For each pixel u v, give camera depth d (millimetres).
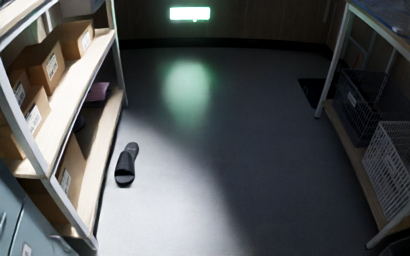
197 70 1918
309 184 1225
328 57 2169
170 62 1995
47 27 1204
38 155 583
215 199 1165
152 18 1990
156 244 998
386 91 1411
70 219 775
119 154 1333
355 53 1736
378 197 986
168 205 1135
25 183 780
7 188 474
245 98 1694
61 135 720
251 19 2032
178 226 1063
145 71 1900
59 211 832
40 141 698
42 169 600
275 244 1006
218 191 1196
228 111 1598
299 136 1461
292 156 1354
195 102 1650
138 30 2051
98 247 959
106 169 1260
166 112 1577
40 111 728
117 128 1469
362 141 1239
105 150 1176
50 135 717
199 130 1476
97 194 1011
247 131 1480
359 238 998
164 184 1214
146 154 1341
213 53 2113
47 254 607
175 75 1865
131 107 1603
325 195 1176
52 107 811
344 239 1002
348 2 1049
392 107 1269
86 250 948
